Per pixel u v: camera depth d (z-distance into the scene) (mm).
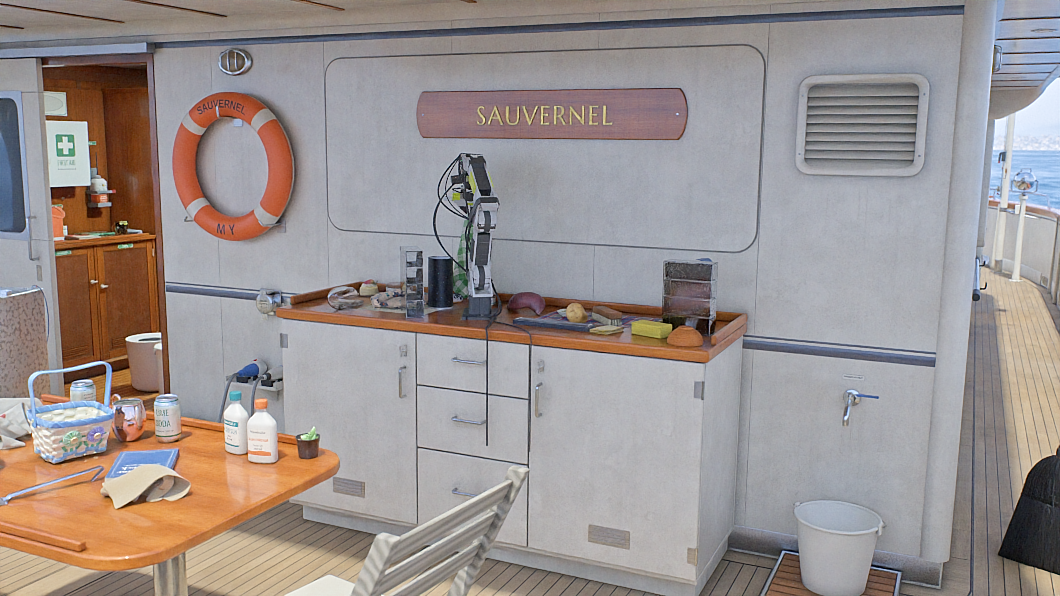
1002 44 5123
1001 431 5301
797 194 3405
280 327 4482
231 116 4368
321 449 2529
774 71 3378
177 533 1978
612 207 3699
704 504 3206
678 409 3119
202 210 4455
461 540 1988
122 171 6666
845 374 3422
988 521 4016
